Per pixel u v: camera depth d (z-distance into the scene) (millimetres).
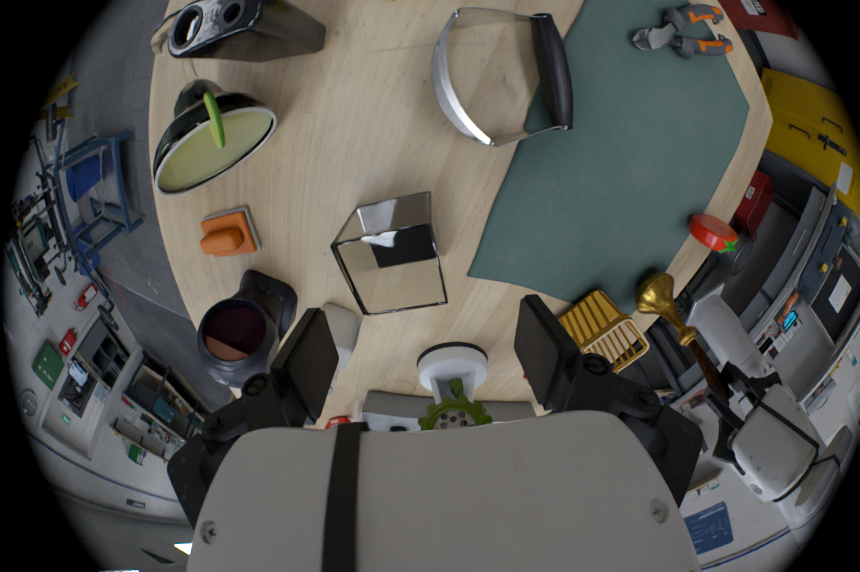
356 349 372
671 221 243
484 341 374
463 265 282
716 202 217
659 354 1162
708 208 226
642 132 175
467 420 279
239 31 50
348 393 470
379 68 148
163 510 1253
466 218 245
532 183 219
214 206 202
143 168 643
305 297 299
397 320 334
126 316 1427
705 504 629
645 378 1149
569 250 272
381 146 194
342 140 186
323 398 88
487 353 395
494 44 138
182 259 237
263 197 209
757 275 805
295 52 113
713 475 679
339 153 194
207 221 198
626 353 318
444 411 291
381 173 210
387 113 175
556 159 203
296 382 70
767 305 500
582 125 180
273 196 210
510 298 319
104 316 514
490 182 222
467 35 133
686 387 902
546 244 266
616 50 123
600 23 107
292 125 169
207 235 199
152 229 913
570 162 205
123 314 1401
